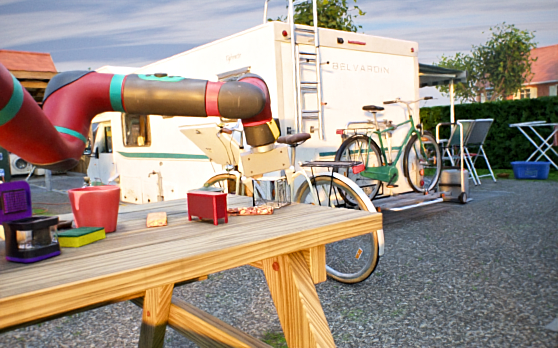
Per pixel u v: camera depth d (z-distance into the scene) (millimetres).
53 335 2317
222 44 4918
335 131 4816
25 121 793
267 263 1009
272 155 1223
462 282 2810
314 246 951
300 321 939
